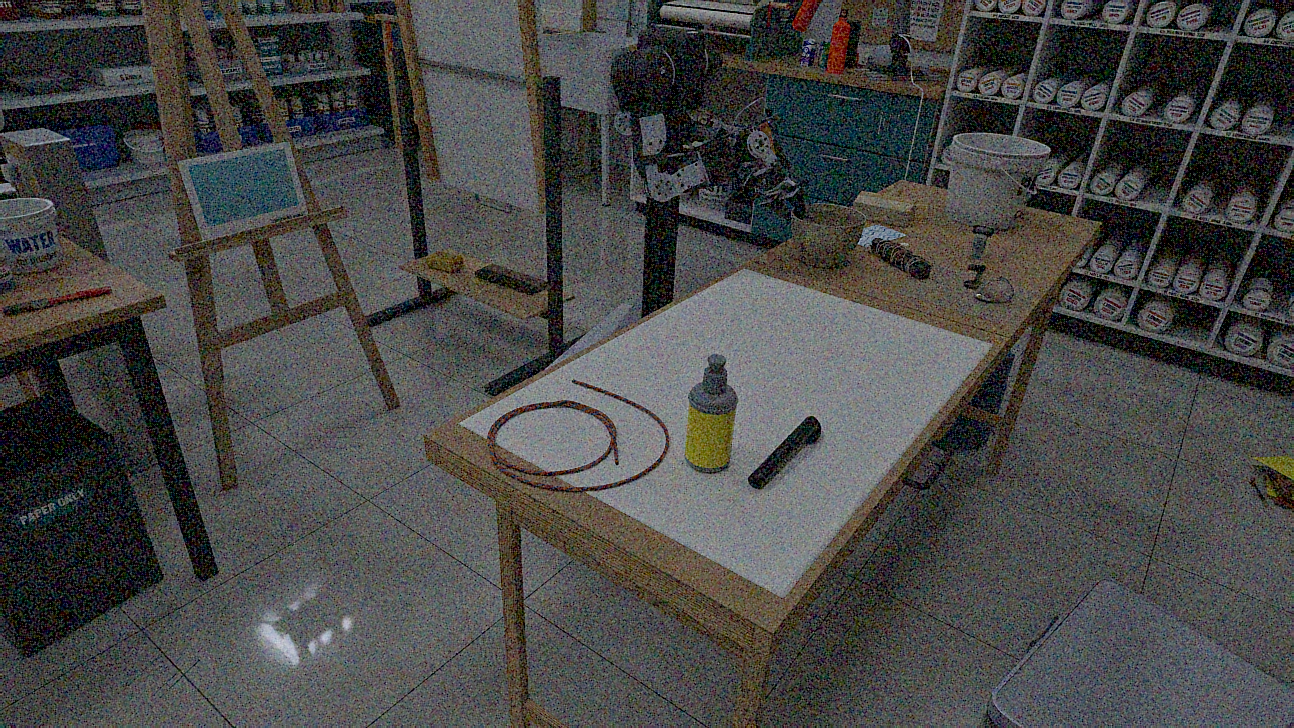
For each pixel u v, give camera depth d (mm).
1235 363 3004
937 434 1186
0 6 3750
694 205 4340
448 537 2076
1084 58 3348
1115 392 2914
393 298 3350
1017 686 1665
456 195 4625
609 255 3895
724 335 1407
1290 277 3198
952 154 1993
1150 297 3176
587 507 976
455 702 1642
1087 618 1844
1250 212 2774
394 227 4108
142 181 4343
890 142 3415
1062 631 1804
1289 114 3017
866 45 3885
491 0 2464
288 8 5115
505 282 2961
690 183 1623
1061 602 1968
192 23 1913
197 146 4672
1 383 2634
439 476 2301
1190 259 3100
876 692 1709
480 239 4010
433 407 2622
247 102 5103
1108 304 3165
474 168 2899
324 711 1610
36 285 1576
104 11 4062
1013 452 2540
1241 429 2725
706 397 1000
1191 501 2355
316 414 2555
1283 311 2887
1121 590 1931
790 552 921
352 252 3781
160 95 1887
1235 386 2995
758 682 998
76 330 1462
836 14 3917
